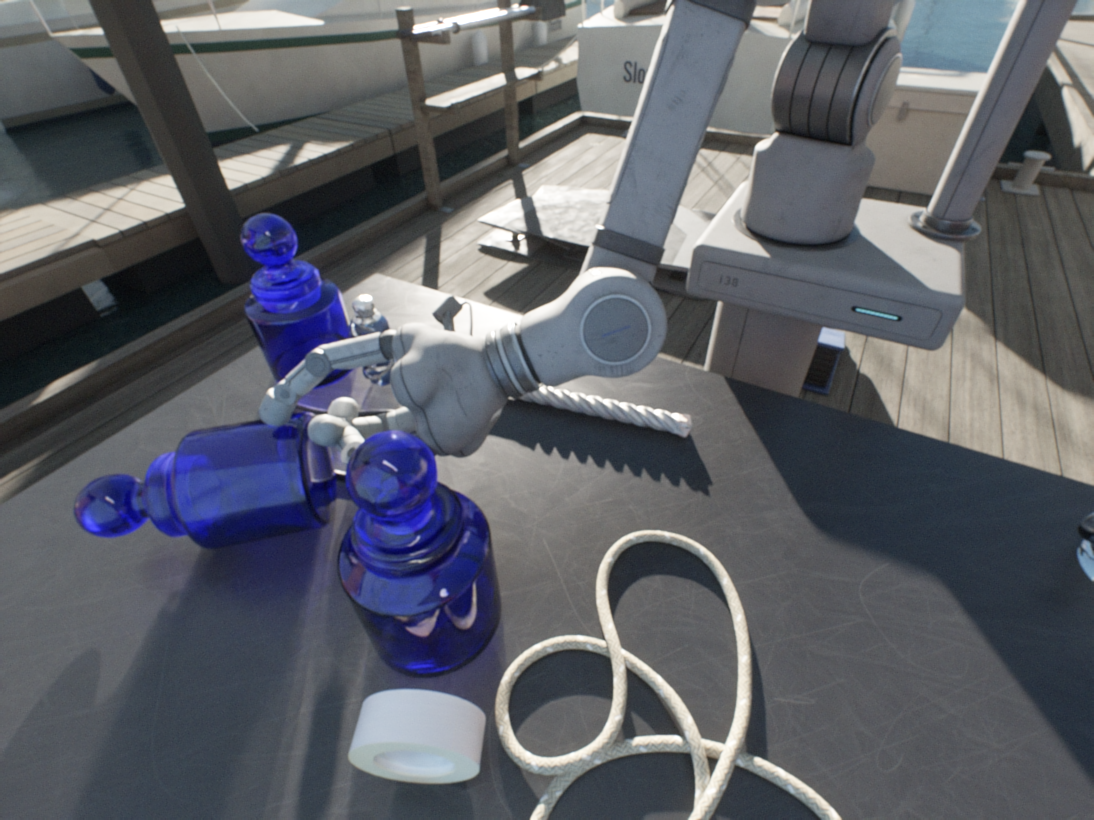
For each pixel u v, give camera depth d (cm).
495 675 42.4
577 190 308.9
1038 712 39.7
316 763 38.1
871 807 35.7
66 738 39.6
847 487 55.6
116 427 182.5
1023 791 36.2
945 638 43.9
